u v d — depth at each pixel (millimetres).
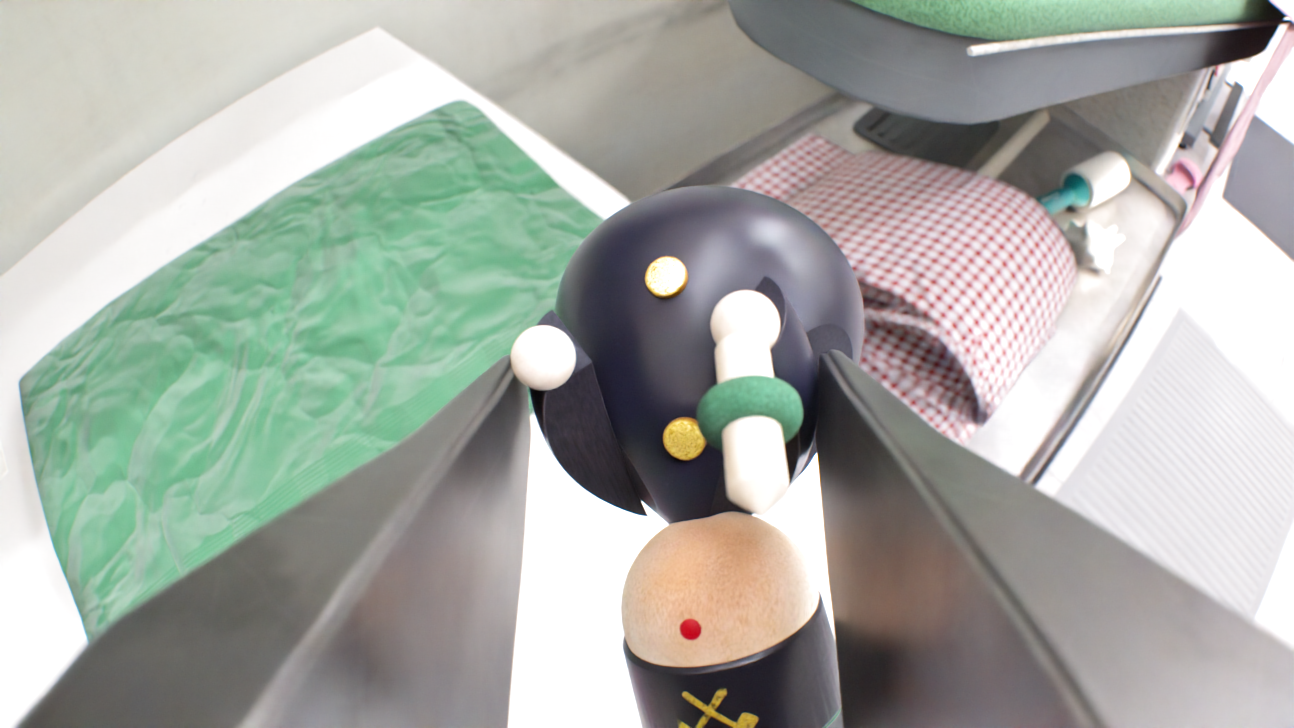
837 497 87
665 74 846
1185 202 772
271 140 434
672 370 97
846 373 87
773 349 85
